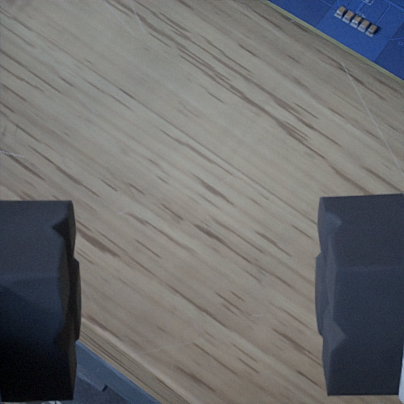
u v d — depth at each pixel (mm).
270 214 238
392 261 123
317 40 256
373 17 255
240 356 225
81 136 244
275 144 245
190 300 229
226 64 253
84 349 243
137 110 247
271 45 255
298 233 236
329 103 249
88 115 246
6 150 242
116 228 235
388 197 133
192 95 249
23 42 254
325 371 133
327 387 131
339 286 123
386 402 221
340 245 125
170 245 234
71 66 251
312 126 247
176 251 234
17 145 243
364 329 126
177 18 257
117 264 232
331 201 133
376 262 123
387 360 128
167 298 229
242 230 236
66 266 128
